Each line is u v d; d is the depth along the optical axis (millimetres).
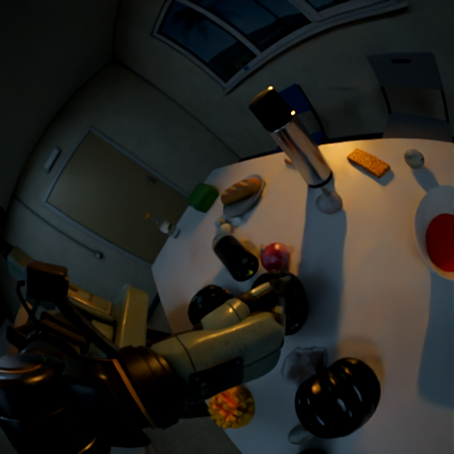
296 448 116
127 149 1873
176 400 68
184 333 108
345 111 997
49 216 1505
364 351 172
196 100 1823
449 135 219
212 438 695
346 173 362
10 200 1104
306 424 107
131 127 1828
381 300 195
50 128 1257
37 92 626
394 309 170
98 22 485
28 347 55
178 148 2190
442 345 65
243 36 817
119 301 488
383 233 239
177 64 1323
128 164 1923
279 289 154
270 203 531
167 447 754
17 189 1156
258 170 696
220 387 94
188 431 835
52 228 1548
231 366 98
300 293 255
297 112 922
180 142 2184
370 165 299
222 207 761
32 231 1384
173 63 1321
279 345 122
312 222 379
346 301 240
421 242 147
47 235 1518
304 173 391
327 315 253
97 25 521
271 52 873
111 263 2020
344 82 776
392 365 123
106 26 640
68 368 51
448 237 115
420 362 85
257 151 2252
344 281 261
